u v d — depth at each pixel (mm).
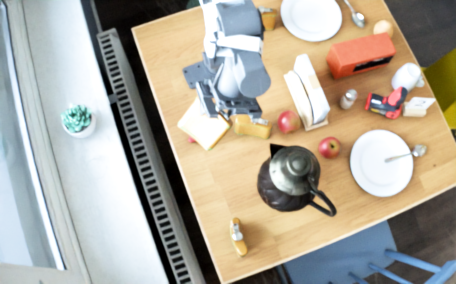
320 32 1409
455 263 1119
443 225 1986
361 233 1534
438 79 1873
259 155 1315
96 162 1207
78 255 1105
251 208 1274
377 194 1265
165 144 2094
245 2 833
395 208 1272
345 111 1352
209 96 945
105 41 1562
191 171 1303
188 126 1069
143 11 2285
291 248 1244
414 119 1346
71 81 1271
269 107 1355
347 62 1291
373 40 1313
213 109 925
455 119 1879
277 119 1344
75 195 1182
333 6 1433
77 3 1342
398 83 1335
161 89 1370
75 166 1203
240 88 830
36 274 783
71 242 1104
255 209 1274
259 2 1453
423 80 1382
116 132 1230
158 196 1416
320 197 1035
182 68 1388
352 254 1514
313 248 1244
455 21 2291
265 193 1156
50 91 1263
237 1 850
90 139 1224
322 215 1268
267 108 1354
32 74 1253
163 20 1435
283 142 1326
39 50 1299
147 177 1432
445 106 1810
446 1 2327
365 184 1275
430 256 1947
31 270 779
